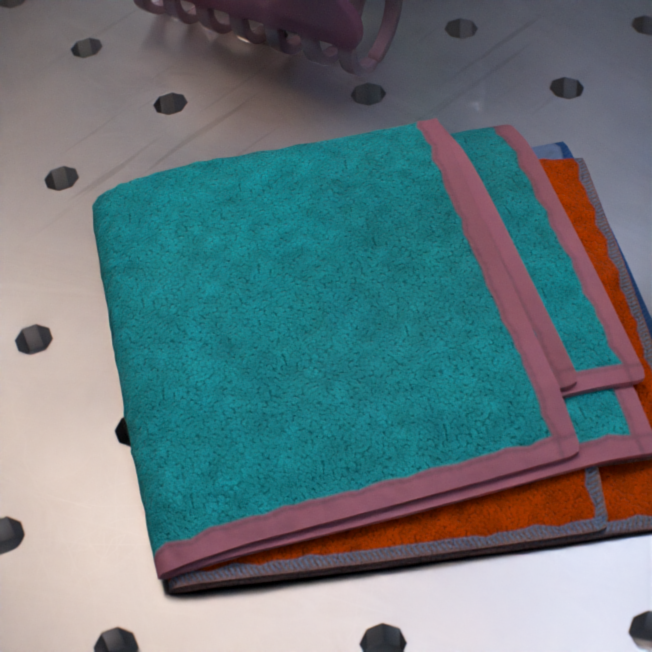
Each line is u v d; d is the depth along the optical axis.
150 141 0.504
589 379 0.408
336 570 0.386
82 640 0.380
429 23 0.538
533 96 0.508
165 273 0.438
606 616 0.376
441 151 0.465
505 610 0.379
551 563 0.387
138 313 0.432
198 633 0.380
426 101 0.509
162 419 0.405
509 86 0.512
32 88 0.527
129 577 0.392
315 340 0.417
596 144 0.491
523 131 0.497
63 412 0.430
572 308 0.425
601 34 0.529
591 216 0.461
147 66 0.531
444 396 0.402
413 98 0.510
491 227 0.444
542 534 0.388
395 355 0.412
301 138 0.500
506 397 0.400
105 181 0.492
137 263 0.444
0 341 0.449
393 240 0.441
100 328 0.450
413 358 0.411
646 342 0.427
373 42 0.532
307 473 0.391
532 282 0.429
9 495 0.411
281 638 0.377
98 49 0.548
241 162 0.468
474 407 0.399
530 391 0.401
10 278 0.466
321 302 0.426
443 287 0.427
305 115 0.508
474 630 0.376
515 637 0.374
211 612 0.384
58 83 0.528
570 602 0.379
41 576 0.393
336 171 0.461
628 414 0.404
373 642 0.386
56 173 0.500
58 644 0.379
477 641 0.374
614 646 0.370
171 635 0.380
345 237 0.442
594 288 0.431
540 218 0.449
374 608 0.382
